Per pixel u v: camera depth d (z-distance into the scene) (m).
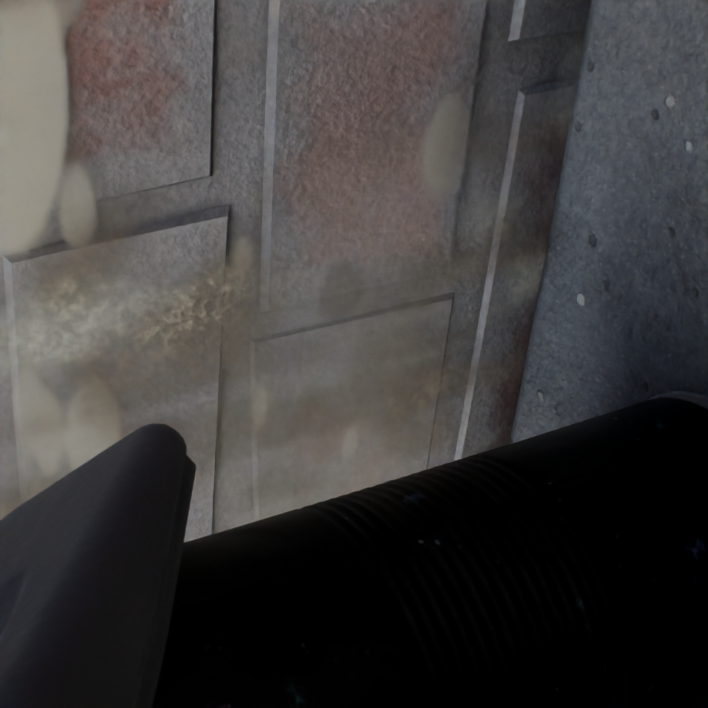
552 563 0.321
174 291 0.404
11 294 0.379
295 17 0.371
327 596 0.303
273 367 0.449
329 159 0.406
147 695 0.052
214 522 0.480
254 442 0.465
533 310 0.494
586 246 0.419
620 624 0.321
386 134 0.411
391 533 0.320
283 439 0.471
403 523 0.324
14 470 0.420
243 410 0.454
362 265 0.439
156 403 0.430
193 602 0.297
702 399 0.379
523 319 0.494
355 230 0.428
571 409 0.448
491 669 0.305
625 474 0.344
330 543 0.317
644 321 0.401
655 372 0.402
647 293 0.396
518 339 0.499
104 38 0.347
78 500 0.061
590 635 0.317
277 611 0.298
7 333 0.389
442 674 0.301
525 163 0.449
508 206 0.457
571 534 0.327
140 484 0.059
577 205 0.418
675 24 0.356
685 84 0.358
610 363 0.422
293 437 0.473
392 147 0.416
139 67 0.357
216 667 0.286
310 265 0.428
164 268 0.400
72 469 0.429
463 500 0.333
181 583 0.303
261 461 0.472
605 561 0.325
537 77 0.431
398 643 0.299
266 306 0.430
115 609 0.052
